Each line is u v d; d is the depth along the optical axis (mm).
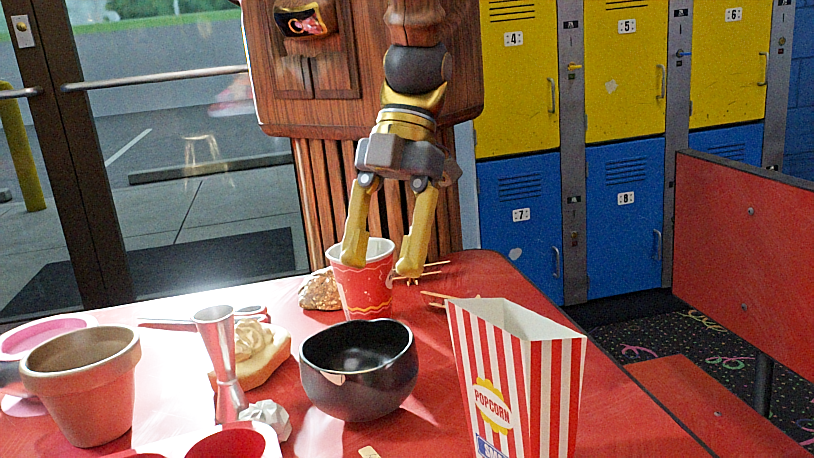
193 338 906
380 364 732
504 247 2200
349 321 730
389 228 1035
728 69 2184
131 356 669
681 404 1142
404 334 702
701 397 1156
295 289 1042
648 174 2234
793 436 1720
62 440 697
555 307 888
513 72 2036
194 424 703
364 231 700
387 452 625
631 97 2141
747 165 1028
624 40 2081
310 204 1124
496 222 2168
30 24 2161
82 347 724
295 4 932
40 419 743
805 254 909
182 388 778
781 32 2188
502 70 2027
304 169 1107
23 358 665
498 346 494
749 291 1036
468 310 560
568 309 2356
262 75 1076
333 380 624
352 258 686
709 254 1124
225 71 2258
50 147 2279
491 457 558
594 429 628
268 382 772
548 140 2124
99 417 663
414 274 666
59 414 653
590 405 666
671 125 2202
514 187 2143
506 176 2127
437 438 638
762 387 1096
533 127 2101
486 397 533
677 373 1236
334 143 1041
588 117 2130
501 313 581
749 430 1057
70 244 2385
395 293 987
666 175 2252
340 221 1087
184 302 1035
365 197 704
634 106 2152
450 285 996
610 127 2156
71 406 646
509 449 528
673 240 1225
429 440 636
